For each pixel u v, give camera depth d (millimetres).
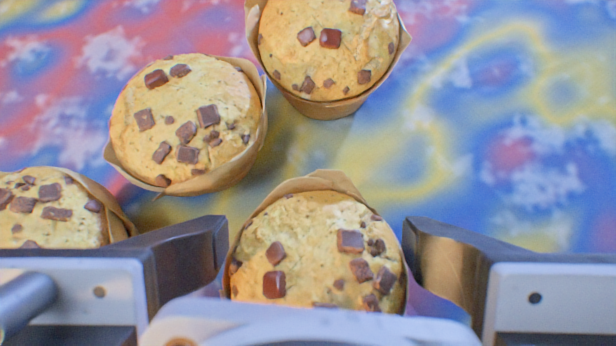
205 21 234
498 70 212
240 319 52
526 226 184
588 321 70
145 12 238
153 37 232
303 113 201
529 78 210
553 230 183
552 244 181
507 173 193
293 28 158
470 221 186
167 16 237
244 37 228
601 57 211
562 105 203
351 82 159
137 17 237
